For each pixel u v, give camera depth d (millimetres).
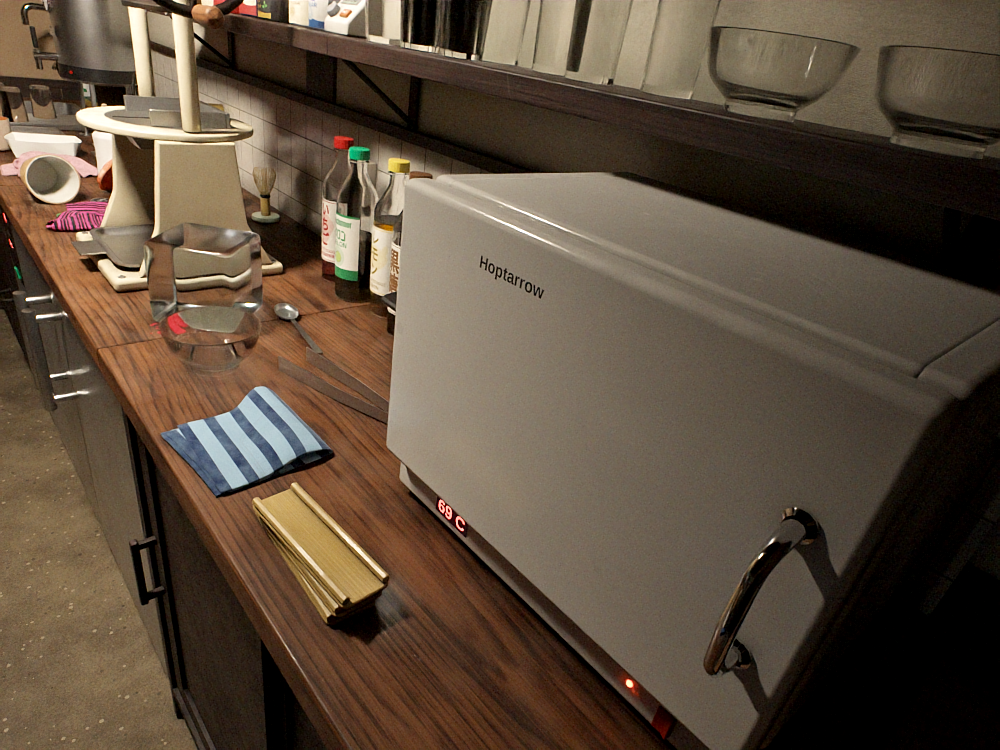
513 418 481
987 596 599
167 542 995
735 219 548
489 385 494
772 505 334
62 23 1754
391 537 628
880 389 282
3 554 1580
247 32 1113
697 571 382
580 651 515
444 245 497
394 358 595
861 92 588
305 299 1115
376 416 805
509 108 927
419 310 544
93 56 1798
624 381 391
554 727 476
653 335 367
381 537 626
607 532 432
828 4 592
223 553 582
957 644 630
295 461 708
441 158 1053
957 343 337
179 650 1138
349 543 565
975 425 334
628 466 404
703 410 353
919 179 419
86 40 1775
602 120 597
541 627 556
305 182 1438
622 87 723
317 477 693
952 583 619
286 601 542
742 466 342
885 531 302
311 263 1279
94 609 1479
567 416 436
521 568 517
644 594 419
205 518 615
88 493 1618
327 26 1014
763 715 370
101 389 1048
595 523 439
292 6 1097
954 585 618
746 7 647
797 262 443
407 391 590
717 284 369
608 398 404
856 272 442
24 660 1346
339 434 770
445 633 536
